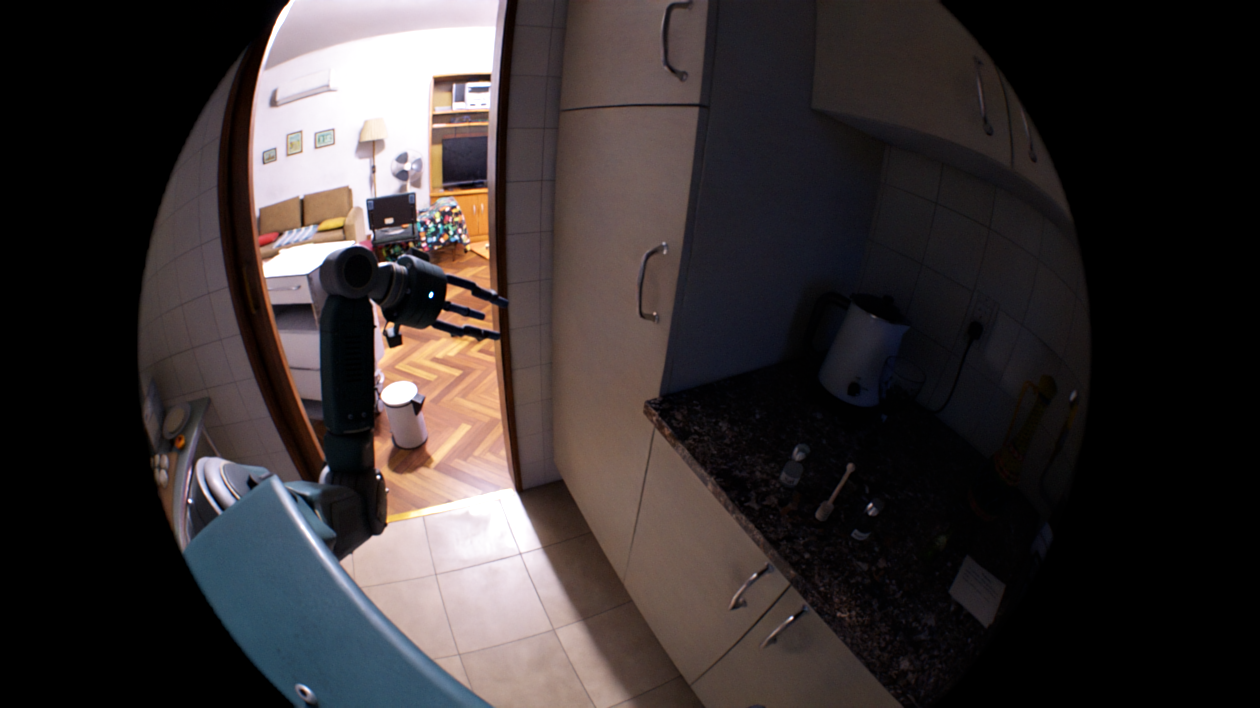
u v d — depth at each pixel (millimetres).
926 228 692
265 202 3411
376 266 454
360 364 456
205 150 473
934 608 335
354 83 3313
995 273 548
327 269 415
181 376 688
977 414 630
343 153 3720
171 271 547
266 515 107
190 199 511
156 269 477
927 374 756
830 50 486
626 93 654
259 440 954
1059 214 229
